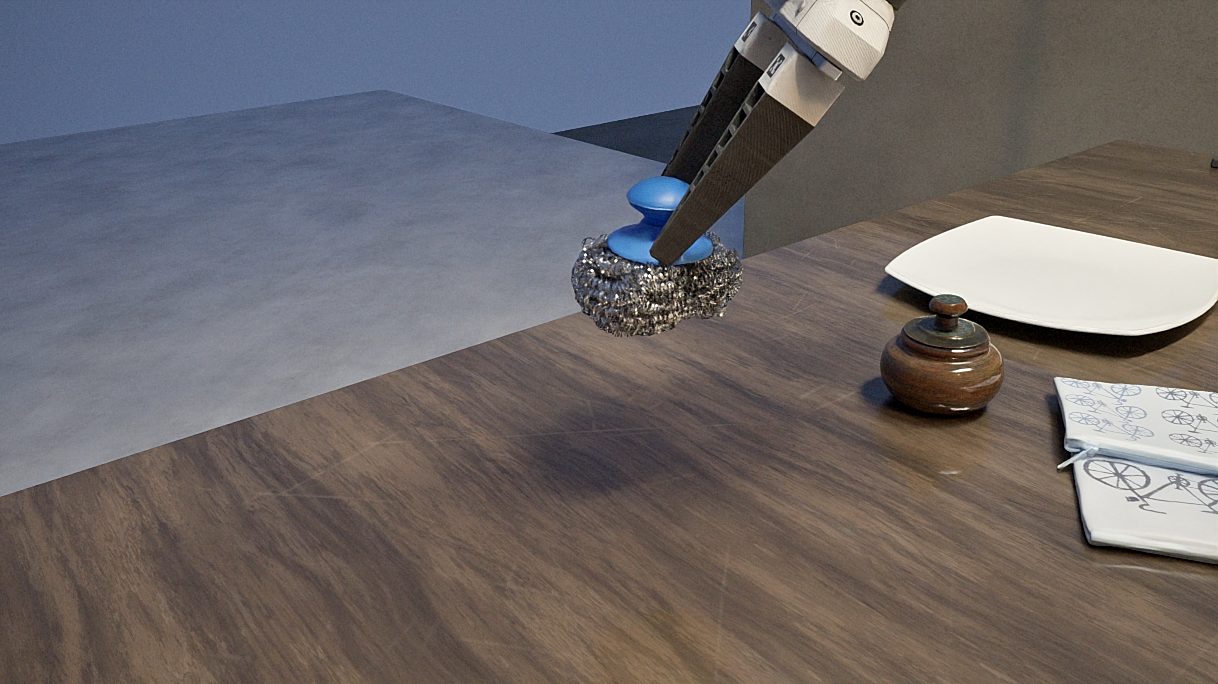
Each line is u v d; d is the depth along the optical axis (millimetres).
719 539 563
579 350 805
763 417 693
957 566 535
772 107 453
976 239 992
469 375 768
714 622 498
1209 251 983
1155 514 557
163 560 558
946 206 1147
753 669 467
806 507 590
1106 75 1834
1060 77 1903
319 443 676
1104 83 1841
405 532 577
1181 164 1292
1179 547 530
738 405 711
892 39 2174
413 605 517
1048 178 1246
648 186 524
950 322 677
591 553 554
